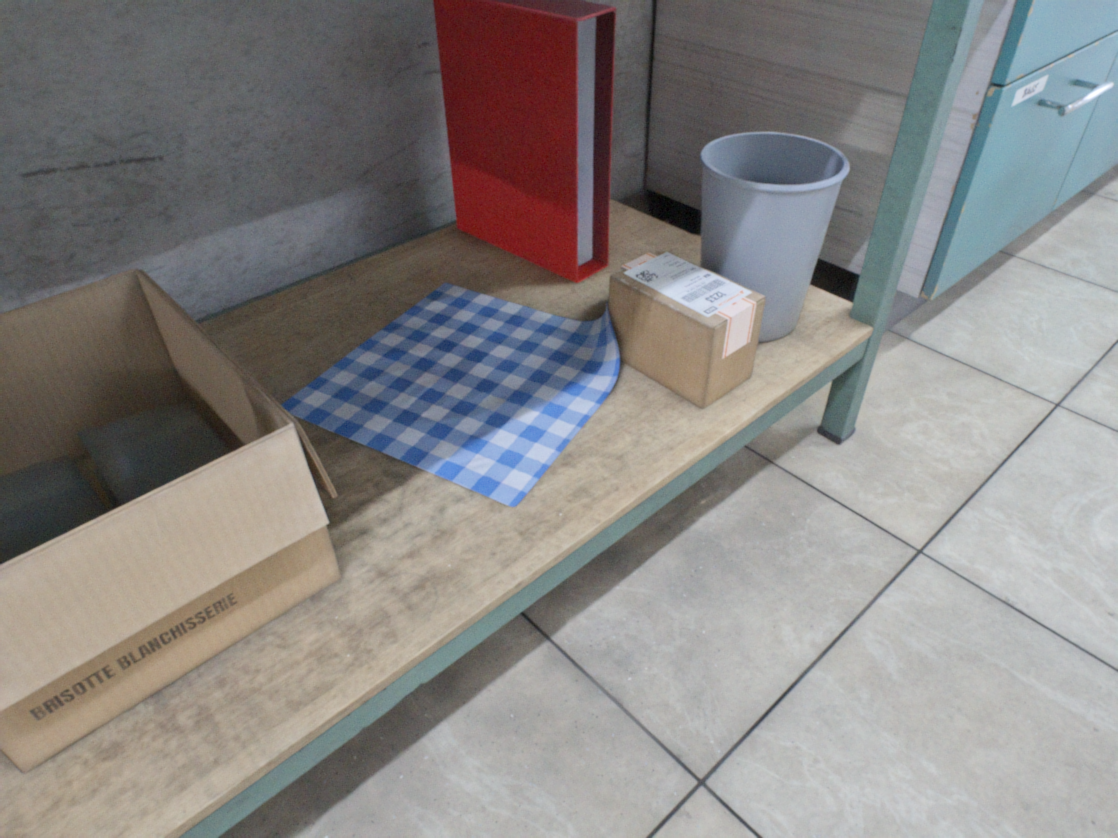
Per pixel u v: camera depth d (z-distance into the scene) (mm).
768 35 1160
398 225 1158
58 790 519
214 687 576
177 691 574
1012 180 1151
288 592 616
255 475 532
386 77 1032
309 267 1089
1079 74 1132
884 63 1053
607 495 724
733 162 895
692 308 773
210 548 529
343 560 668
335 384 858
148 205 905
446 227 1181
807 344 908
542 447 774
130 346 747
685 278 819
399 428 799
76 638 487
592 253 1061
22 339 678
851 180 1165
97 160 847
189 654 576
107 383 748
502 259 1075
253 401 593
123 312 727
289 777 560
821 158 861
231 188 962
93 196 861
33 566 456
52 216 843
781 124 1211
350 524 700
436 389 849
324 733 564
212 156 928
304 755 560
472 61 955
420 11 1021
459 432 793
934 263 1129
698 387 805
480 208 1086
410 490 732
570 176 934
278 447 537
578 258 1068
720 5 1197
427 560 667
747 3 1162
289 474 550
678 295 792
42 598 465
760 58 1187
